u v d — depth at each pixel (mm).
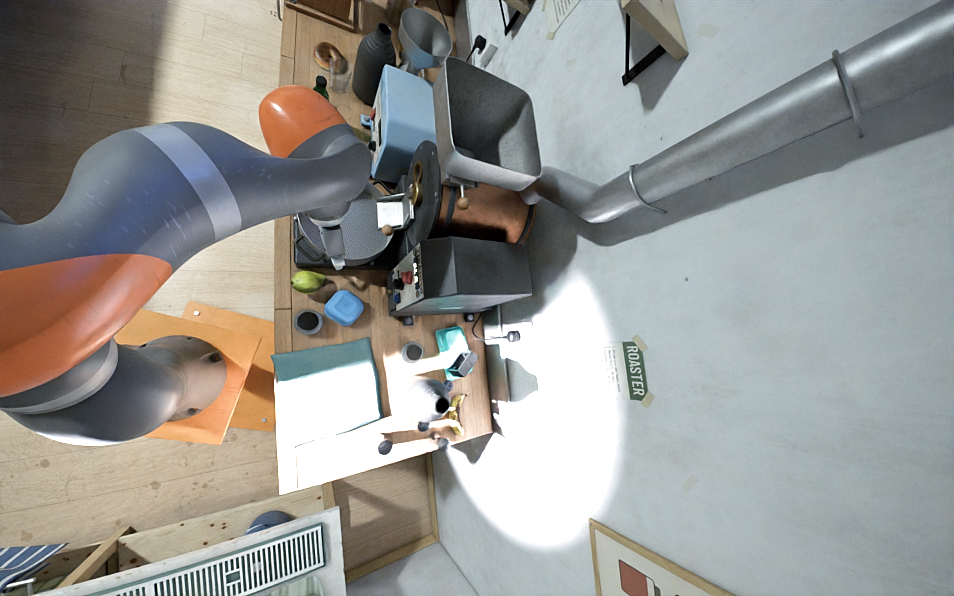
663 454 567
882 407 329
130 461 1085
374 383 881
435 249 642
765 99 342
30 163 1026
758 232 435
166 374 511
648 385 593
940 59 230
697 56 492
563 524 803
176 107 1330
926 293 299
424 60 776
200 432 767
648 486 593
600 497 696
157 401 476
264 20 1603
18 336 175
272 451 1353
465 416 1032
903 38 241
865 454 341
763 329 433
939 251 289
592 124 691
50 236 197
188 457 1186
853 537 346
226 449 1261
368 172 470
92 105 1154
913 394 307
